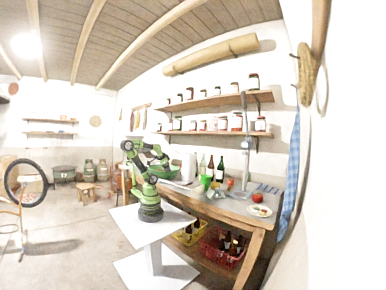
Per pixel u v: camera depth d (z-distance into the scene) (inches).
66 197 71.34
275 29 34.09
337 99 6.38
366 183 2.80
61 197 69.12
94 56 62.22
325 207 7.40
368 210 2.24
